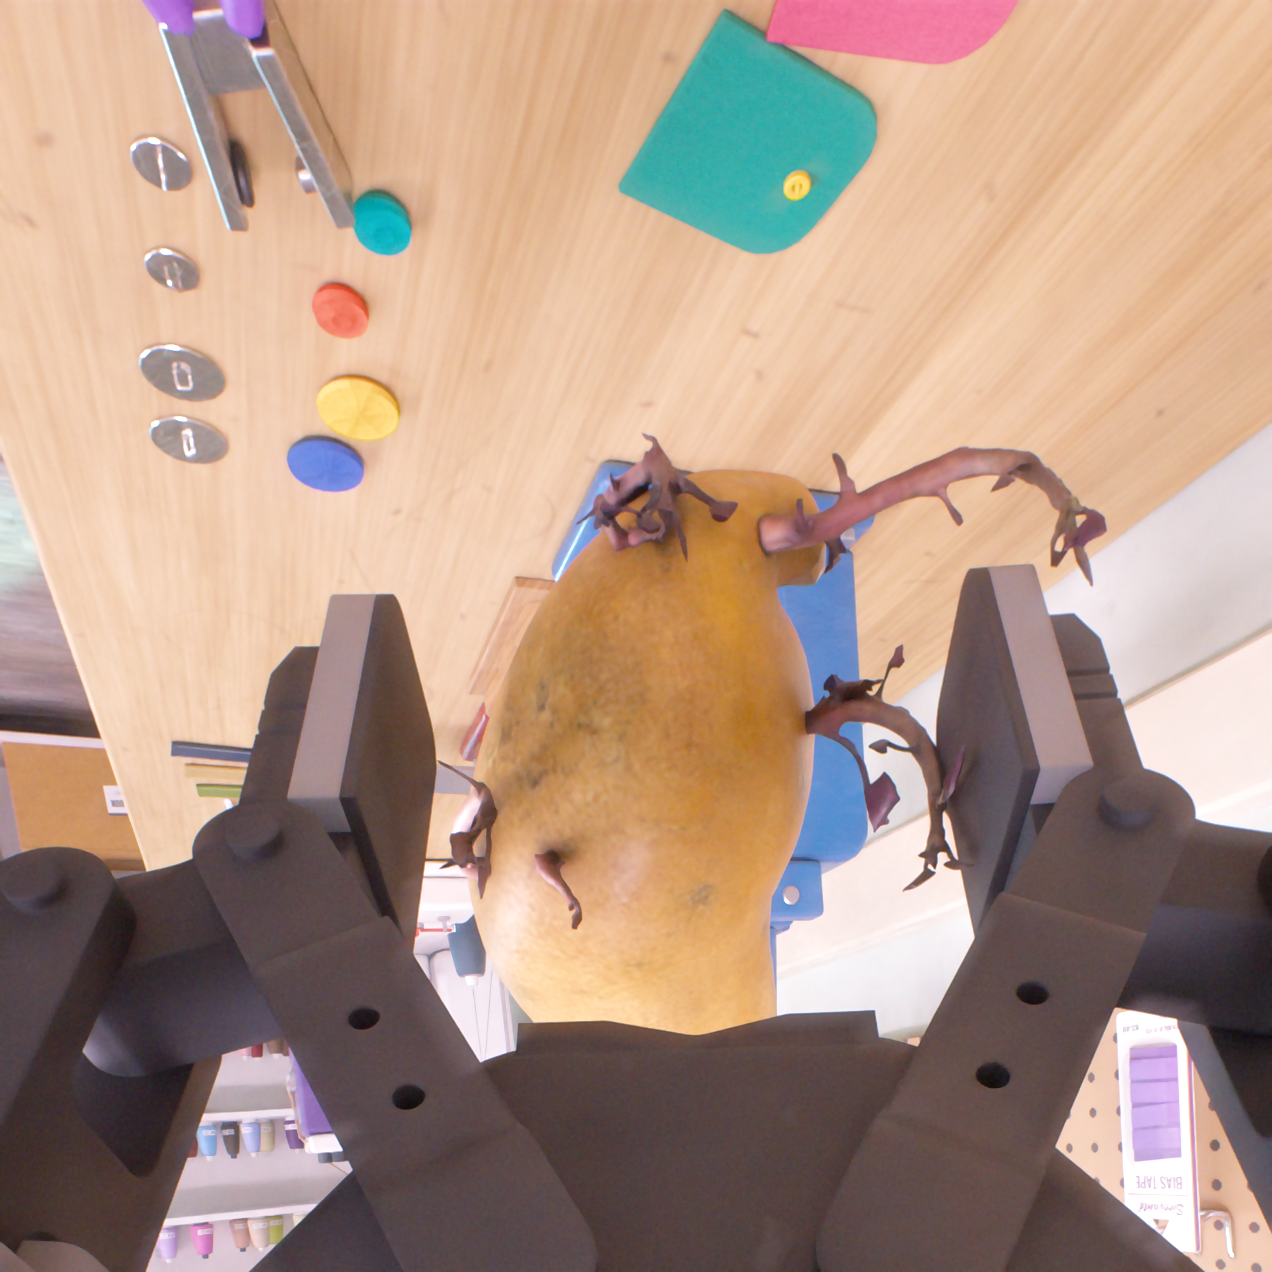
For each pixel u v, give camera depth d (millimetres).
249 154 426
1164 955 108
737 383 560
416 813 132
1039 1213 81
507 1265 71
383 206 440
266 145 423
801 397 575
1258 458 666
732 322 521
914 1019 1028
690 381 556
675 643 137
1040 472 127
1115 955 86
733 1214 82
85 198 441
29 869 100
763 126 426
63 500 617
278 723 121
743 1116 87
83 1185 97
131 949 104
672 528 136
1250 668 636
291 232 458
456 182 441
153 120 413
